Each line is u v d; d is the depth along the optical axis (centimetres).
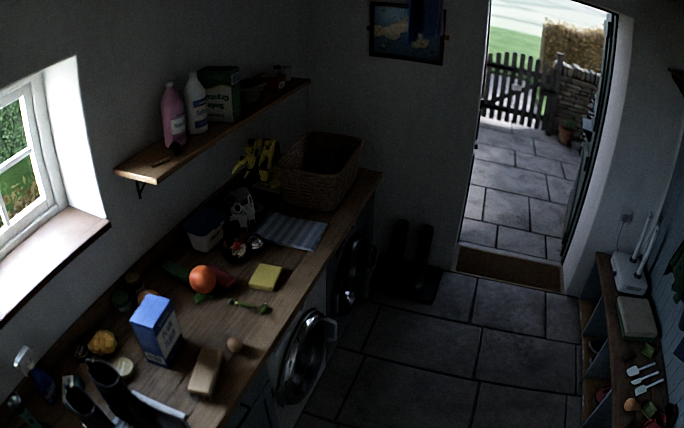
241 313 139.4
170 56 143.1
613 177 220.5
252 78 196.1
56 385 97.7
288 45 230.4
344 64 253.6
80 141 116.7
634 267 210.8
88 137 114.9
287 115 250.3
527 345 235.5
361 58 247.9
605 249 244.2
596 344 214.5
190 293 146.1
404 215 291.1
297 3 227.0
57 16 87.0
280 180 193.4
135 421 91.0
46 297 105.0
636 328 170.1
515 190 403.6
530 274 293.4
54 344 107.6
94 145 118.0
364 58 247.2
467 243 327.8
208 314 137.9
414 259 305.8
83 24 98.3
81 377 106.4
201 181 182.6
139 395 104.9
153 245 158.0
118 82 121.4
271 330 133.5
